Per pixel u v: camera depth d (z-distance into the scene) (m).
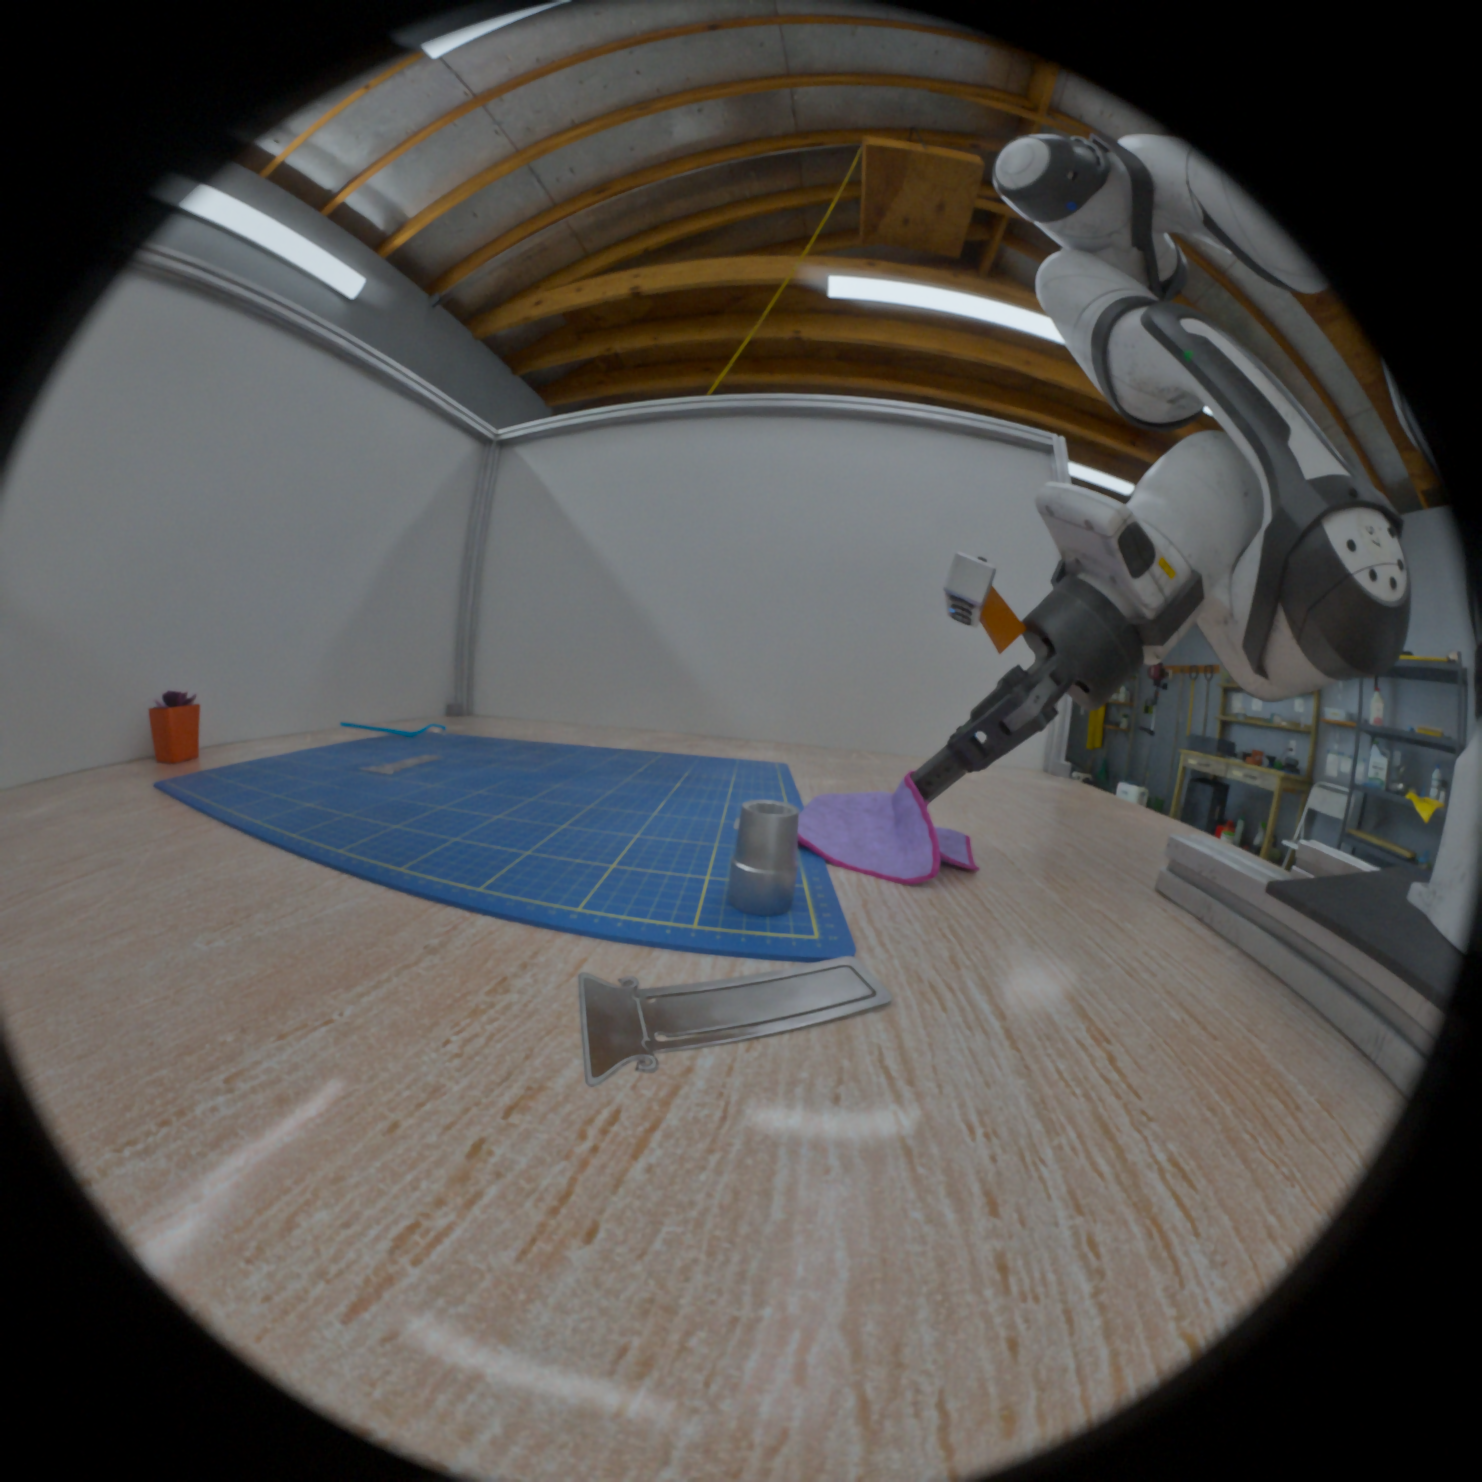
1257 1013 0.073
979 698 0.756
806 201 1.082
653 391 2.396
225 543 0.339
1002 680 0.235
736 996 0.135
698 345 1.900
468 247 0.976
